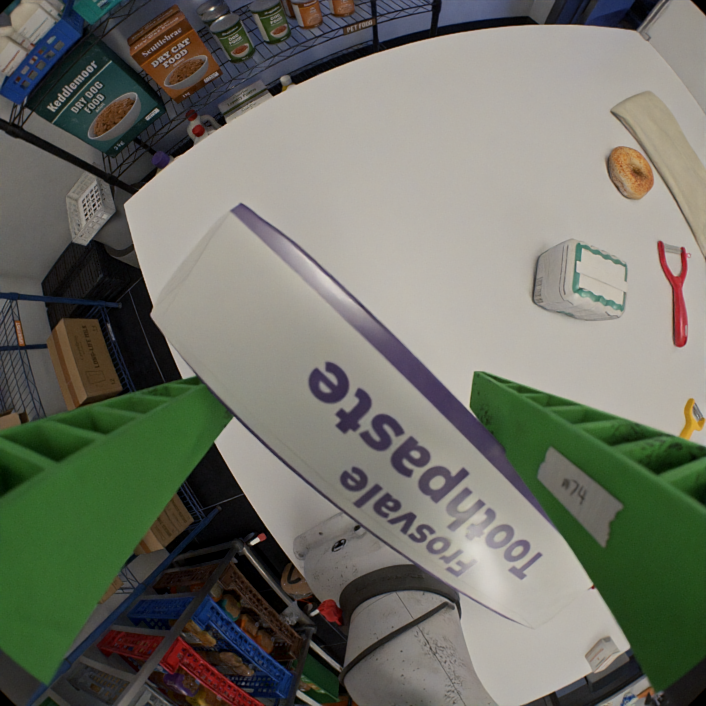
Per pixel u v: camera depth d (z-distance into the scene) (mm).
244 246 66
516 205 322
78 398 932
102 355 1093
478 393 91
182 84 535
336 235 347
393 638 166
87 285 1103
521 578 73
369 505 71
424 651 149
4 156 466
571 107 296
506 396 72
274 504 375
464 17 891
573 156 305
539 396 66
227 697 524
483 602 74
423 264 339
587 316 283
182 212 366
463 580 73
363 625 193
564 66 288
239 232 66
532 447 57
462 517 71
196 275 67
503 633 354
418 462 70
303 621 1138
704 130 243
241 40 491
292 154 346
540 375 331
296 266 67
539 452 54
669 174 265
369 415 69
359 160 338
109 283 1164
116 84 407
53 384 1080
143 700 319
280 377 69
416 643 157
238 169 354
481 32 300
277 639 1053
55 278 1133
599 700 453
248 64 863
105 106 442
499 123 315
